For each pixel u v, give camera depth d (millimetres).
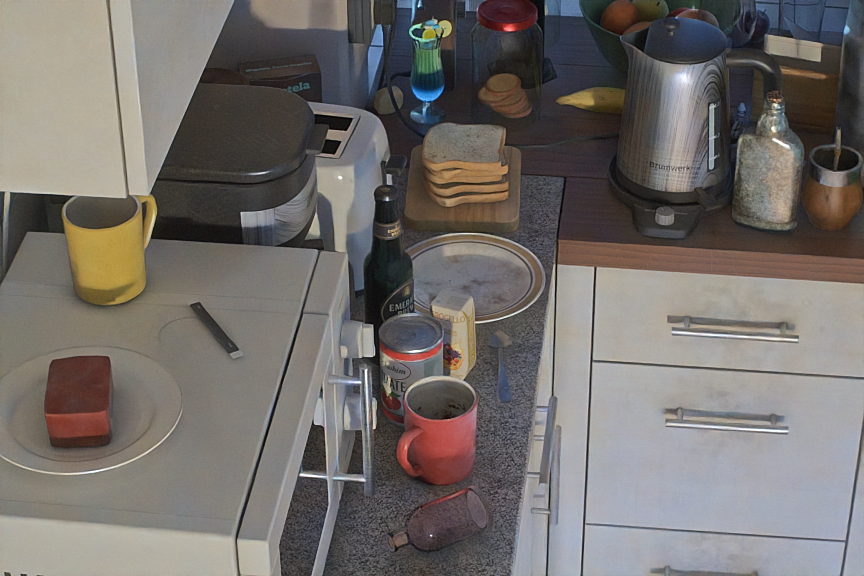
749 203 2693
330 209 2523
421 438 2273
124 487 1899
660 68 2641
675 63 2637
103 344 2079
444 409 2339
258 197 2229
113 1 1584
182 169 2217
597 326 2803
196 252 2211
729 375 2822
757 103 2928
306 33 2798
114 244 2087
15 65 1626
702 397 2849
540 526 2923
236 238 2258
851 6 2688
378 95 2950
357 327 2194
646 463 2927
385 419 2408
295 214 2271
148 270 2184
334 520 2232
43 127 1656
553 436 2557
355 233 2544
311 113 2305
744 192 2688
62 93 1636
